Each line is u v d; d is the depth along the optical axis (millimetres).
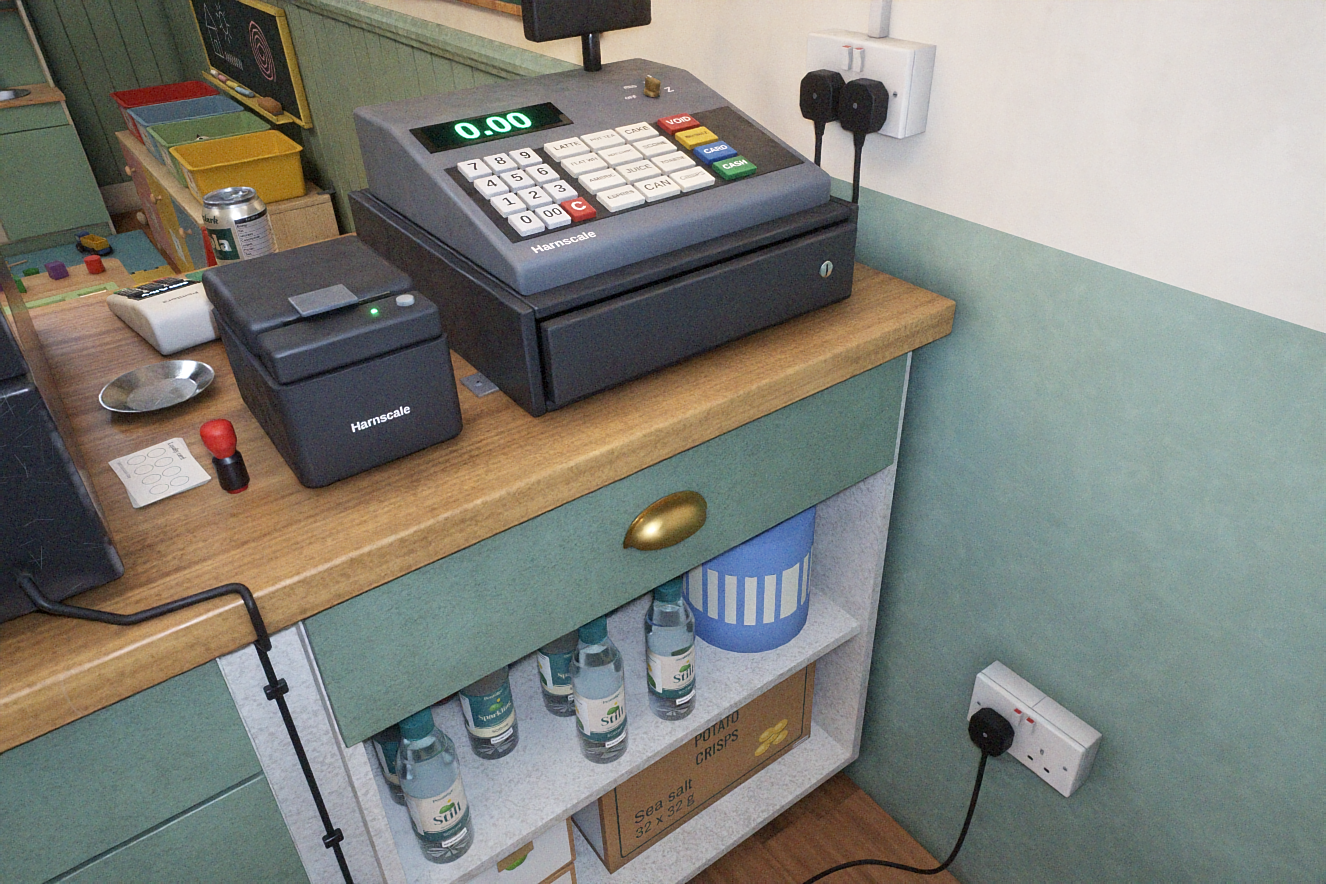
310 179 3013
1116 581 978
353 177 2634
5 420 548
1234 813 964
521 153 882
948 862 1330
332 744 846
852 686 1391
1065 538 1013
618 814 1254
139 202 4146
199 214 2691
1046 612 1073
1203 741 963
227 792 741
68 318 1025
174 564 668
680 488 905
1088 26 800
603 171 879
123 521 713
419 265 923
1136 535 939
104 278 2309
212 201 999
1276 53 697
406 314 711
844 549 1285
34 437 561
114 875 710
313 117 2742
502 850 1042
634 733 1166
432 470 757
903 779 1436
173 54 3994
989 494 1080
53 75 3788
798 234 1006
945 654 1247
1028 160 889
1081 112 831
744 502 977
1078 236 875
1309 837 905
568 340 783
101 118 3943
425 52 1932
